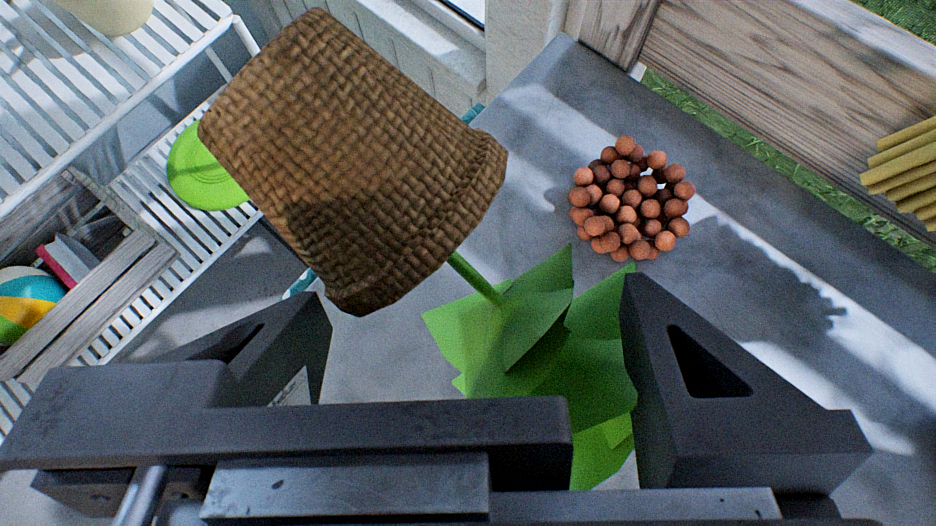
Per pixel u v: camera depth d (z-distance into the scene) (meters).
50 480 0.088
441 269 0.377
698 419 0.098
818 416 0.096
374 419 0.078
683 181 0.362
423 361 0.357
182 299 1.328
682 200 0.363
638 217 0.364
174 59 0.746
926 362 0.341
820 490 0.103
